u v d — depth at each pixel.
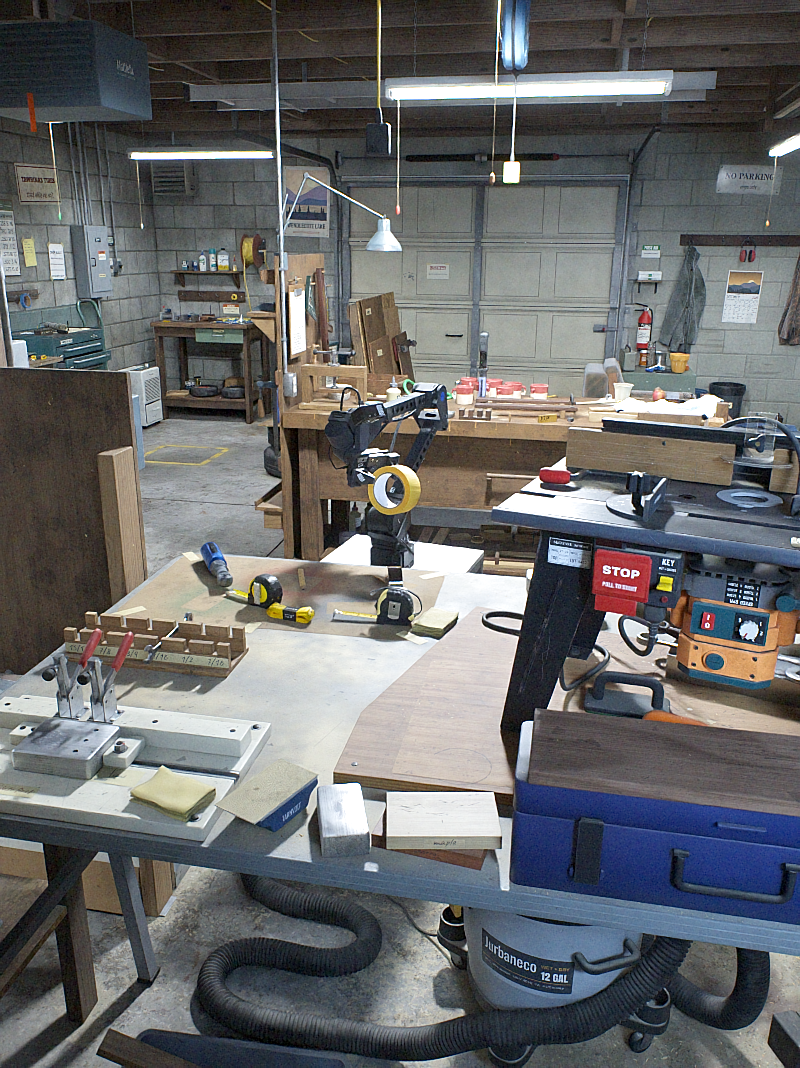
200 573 1.987
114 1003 1.980
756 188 7.277
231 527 5.241
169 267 8.485
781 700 1.405
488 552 4.319
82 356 6.246
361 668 1.555
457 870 1.059
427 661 1.540
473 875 1.050
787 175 7.207
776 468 1.278
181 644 1.527
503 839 1.114
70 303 7.089
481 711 1.378
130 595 1.864
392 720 1.351
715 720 1.357
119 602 1.828
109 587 2.052
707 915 0.991
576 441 1.400
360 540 2.636
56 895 1.591
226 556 2.095
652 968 1.692
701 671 1.318
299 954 2.045
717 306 7.626
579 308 7.801
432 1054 1.754
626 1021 1.831
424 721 1.348
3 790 1.170
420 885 1.046
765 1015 1.961
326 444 4.114
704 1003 1.898
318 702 1.440
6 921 1.783
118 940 2.157
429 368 8.268
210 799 1.149
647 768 0.985
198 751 1.260
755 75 5.203
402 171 7.789
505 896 1.027
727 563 1.292
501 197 7.672
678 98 4.680
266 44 4.551
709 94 5.807
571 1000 1.746
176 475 6.378
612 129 7.360
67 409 1.929
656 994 1.697
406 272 8.036
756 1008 1.785
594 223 7.589
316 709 1.418
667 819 0.968
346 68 5.073
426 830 1.070
